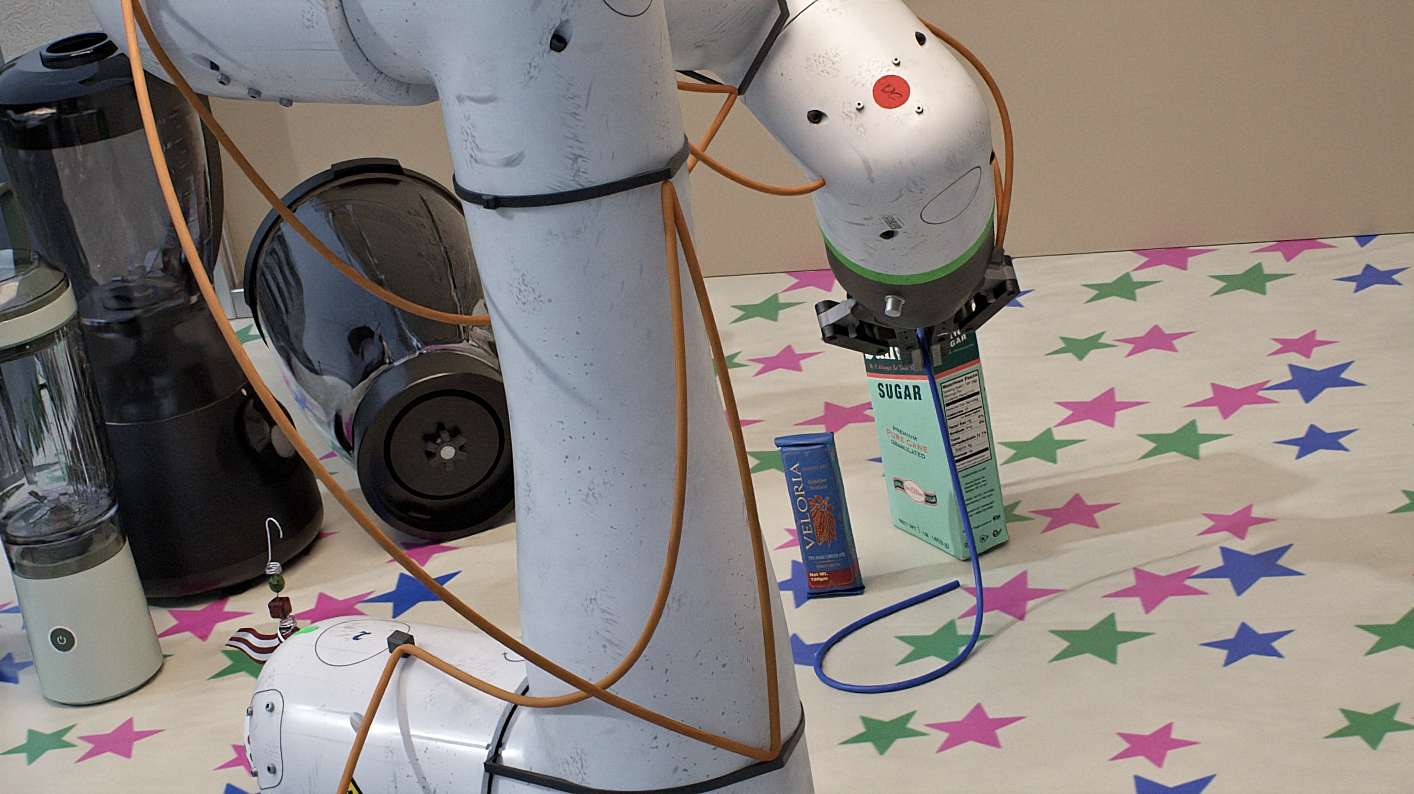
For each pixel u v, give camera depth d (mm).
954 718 2072
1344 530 2208
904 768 2026
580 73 1456
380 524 2510
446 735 1632
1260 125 2664
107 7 1564
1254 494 2283
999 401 2508
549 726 1578
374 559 2454
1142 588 2186
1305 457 2321
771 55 1879
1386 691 2004
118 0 1556
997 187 2023
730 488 1549
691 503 1531
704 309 1495
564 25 1450
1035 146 2728
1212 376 2478
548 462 1529
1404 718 1971
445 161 2894
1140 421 2428
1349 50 2617
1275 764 1950
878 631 2199
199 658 2353
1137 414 2440
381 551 2464
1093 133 2708
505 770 1604
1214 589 2166
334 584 2426
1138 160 2706
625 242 1486
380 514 2433
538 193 1474
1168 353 2532
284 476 2447
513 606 2336
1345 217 2674
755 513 1521
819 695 2132
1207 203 2704
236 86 1560
